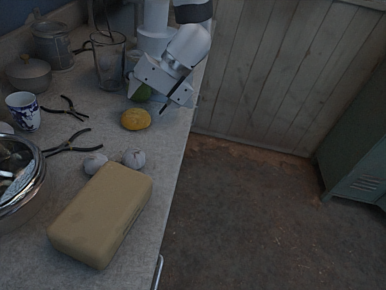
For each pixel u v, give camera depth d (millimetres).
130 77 561
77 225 367
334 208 1680
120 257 408
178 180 1625
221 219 1475
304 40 1388
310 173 1884
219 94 1707
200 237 1372
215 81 1644
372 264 1430
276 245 1415
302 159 1983
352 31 1321
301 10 1289
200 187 1616
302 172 1877
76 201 394
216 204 1544
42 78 632
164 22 825
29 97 546
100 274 385
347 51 1394
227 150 1907
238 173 1759
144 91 678
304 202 1673
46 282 364
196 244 1340
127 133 617
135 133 622
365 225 1622
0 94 638
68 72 762
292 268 1334
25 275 366
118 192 419
